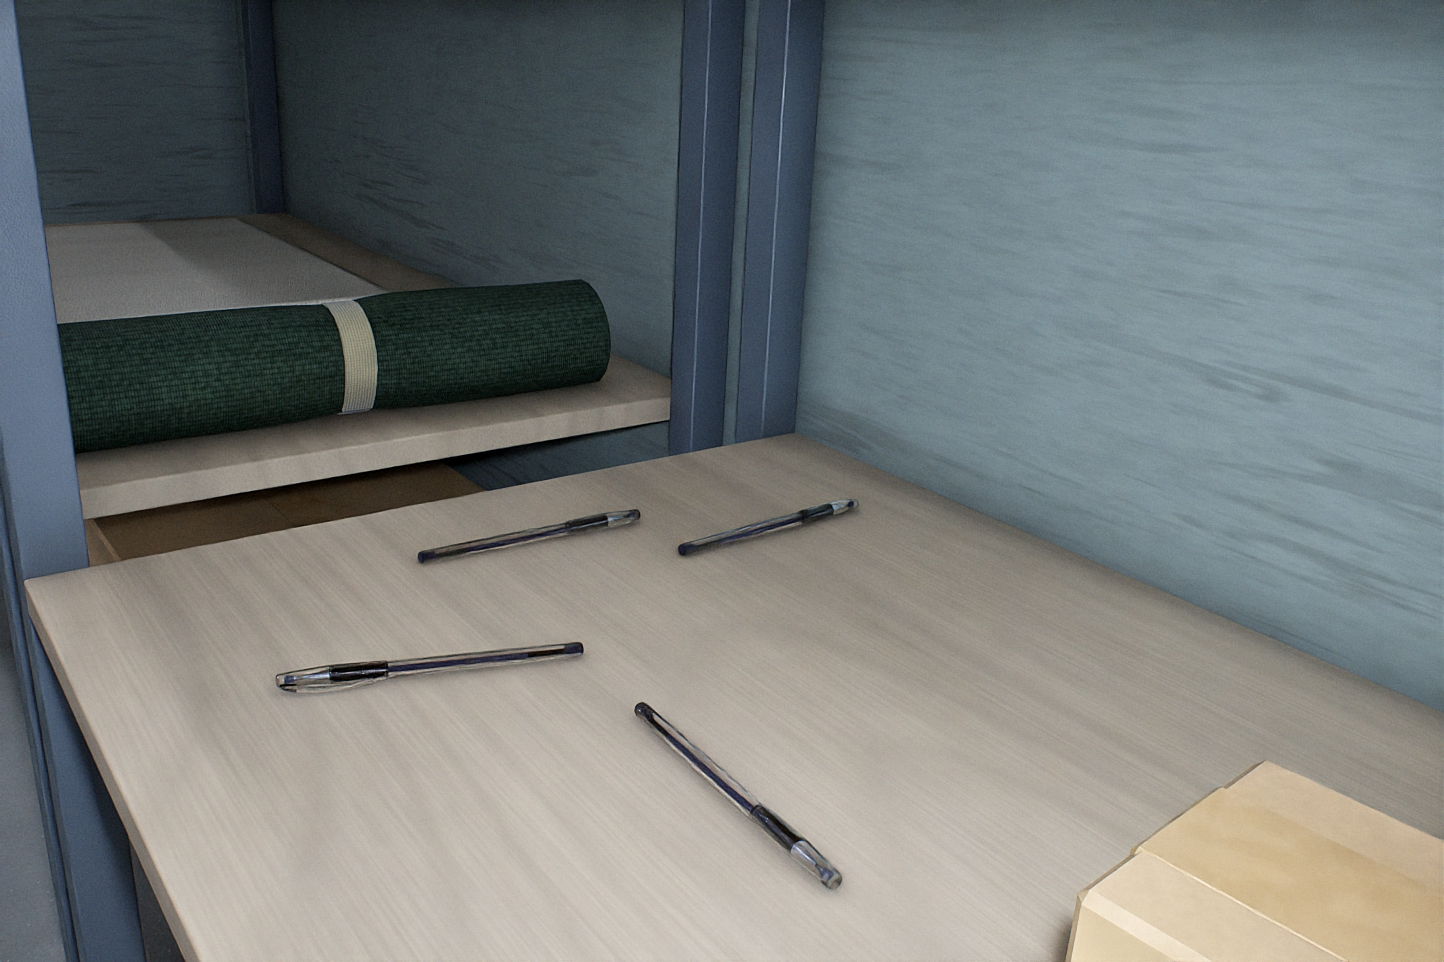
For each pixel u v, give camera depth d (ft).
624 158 3.737
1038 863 1.607
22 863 3.578
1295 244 2.107
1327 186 2.046
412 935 1.426
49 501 2.232
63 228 5.551
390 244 5.318
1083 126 2.411
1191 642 2.229
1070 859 1.618
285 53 5.987
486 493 2.759
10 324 2.108
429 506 2.671
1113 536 2.517
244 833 1.586
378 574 2.337
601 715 1.900
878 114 2.852
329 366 3.097
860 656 2.121
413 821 1.628
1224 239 2.211
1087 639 2.222
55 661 2.036
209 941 1.399
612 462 4.098
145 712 1.844
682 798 1.706
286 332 3.034
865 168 2.915
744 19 3.179
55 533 2.255
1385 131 1.956
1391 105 1.942
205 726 1.816
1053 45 2.435
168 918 1.508
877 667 2.087
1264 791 1.143
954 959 1.431
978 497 2.800
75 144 6.247
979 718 1.945
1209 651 2.199
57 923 3.353
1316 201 2.065
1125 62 2.312
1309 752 1.894
